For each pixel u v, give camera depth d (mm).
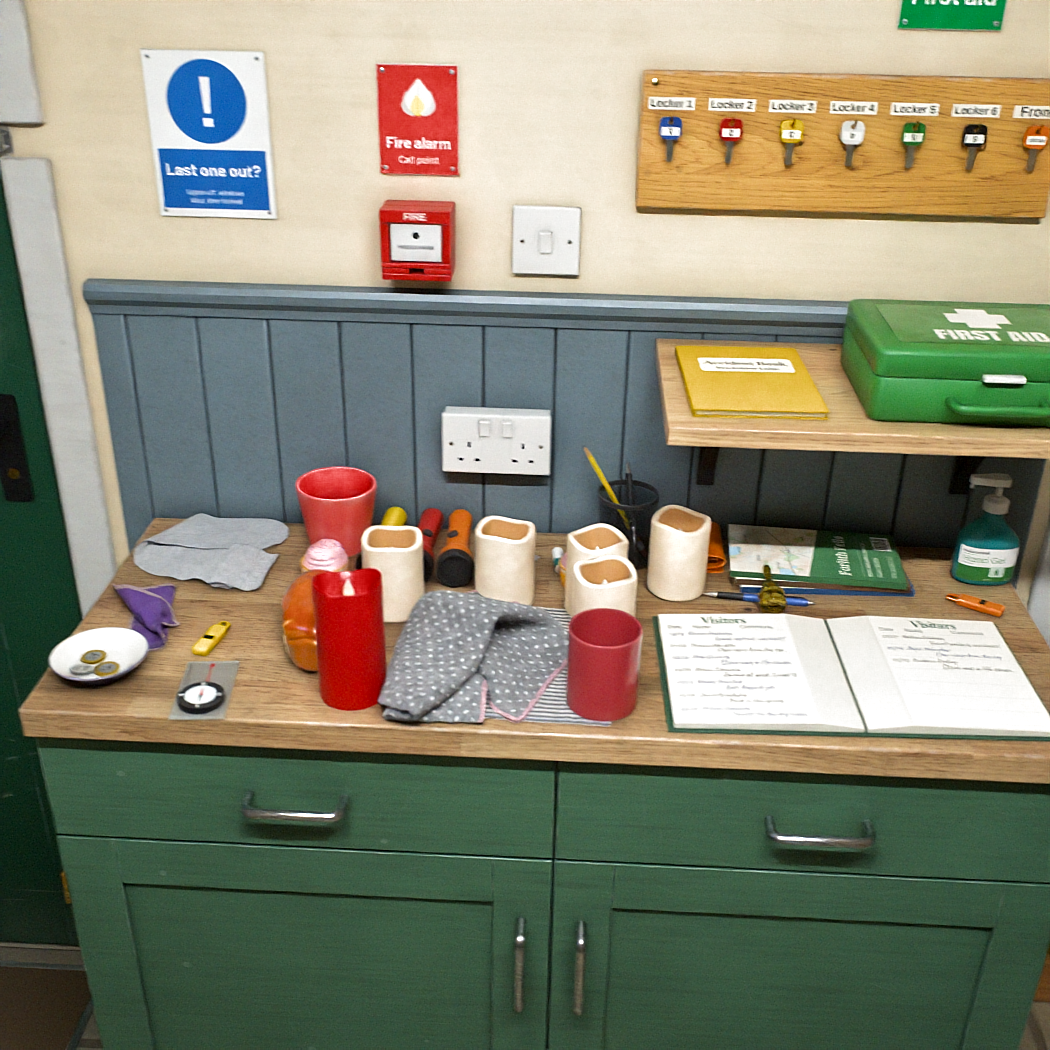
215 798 1397
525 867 1420
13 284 1604
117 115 1495
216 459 1701
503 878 1430
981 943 1448
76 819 1423
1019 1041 1511
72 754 1378
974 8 1383
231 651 1435
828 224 1510
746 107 1432
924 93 1415
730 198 1483
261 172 1513
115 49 1459
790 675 1384
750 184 1474
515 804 1377
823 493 1674
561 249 1531
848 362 1447
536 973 1501
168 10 1435
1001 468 1643
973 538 1572
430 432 1663
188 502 1735
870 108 1425
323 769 1368
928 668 1403
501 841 1404
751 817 1367
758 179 1470
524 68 1444
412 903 1468
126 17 1441
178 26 1443
